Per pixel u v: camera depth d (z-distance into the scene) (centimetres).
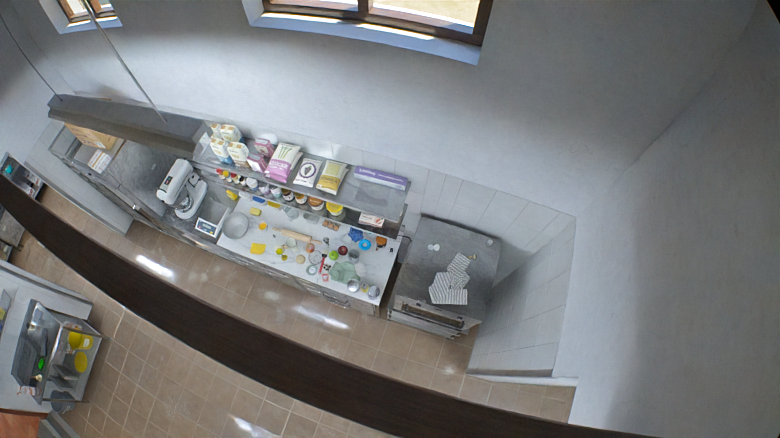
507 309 256.5
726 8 48.3
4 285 201.1
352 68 138.0
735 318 50.7
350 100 157.9
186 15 129.5
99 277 79.5
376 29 124.4
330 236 274.6
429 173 192.0
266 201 282.8
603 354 107.9
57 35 158.6
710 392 50.5
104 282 78.9
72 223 384.0
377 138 179.2
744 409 36.4
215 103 195.6
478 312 205.3
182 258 362.7
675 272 81.1
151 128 104.7
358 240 271.7
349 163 211.8
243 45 141.6
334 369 71.4
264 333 74.5
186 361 316.2
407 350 323.2
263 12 133.4
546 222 192.4
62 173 257.7
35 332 234.0
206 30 136.9
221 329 74.7
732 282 55.2
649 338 84.4
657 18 67.7
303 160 210.6
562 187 158.8
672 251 85.3
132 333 325.8
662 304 83.3
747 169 54.8
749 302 47.2
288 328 332.5
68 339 277.2
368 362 319.1
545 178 158.2
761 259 45.9
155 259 362.1
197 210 286.1
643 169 114.1
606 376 100.3
